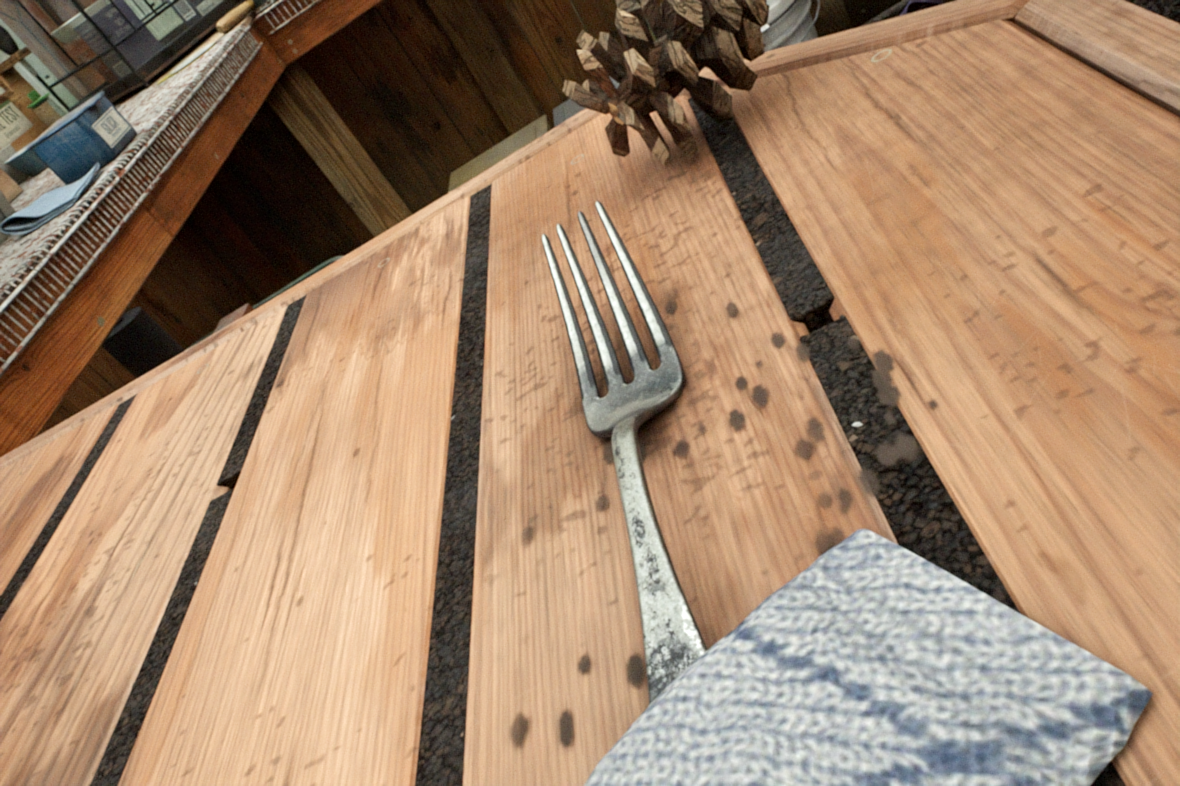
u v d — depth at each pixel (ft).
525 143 7.193
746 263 0.806
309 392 1.111
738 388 0.684
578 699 0.557
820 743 0.436
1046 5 0.848
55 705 0.887
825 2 7.489
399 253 1.298
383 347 1.093
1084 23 0.794
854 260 0.727
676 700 0.483
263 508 0.956
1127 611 0.430
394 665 0.670
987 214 0.682
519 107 7.765
